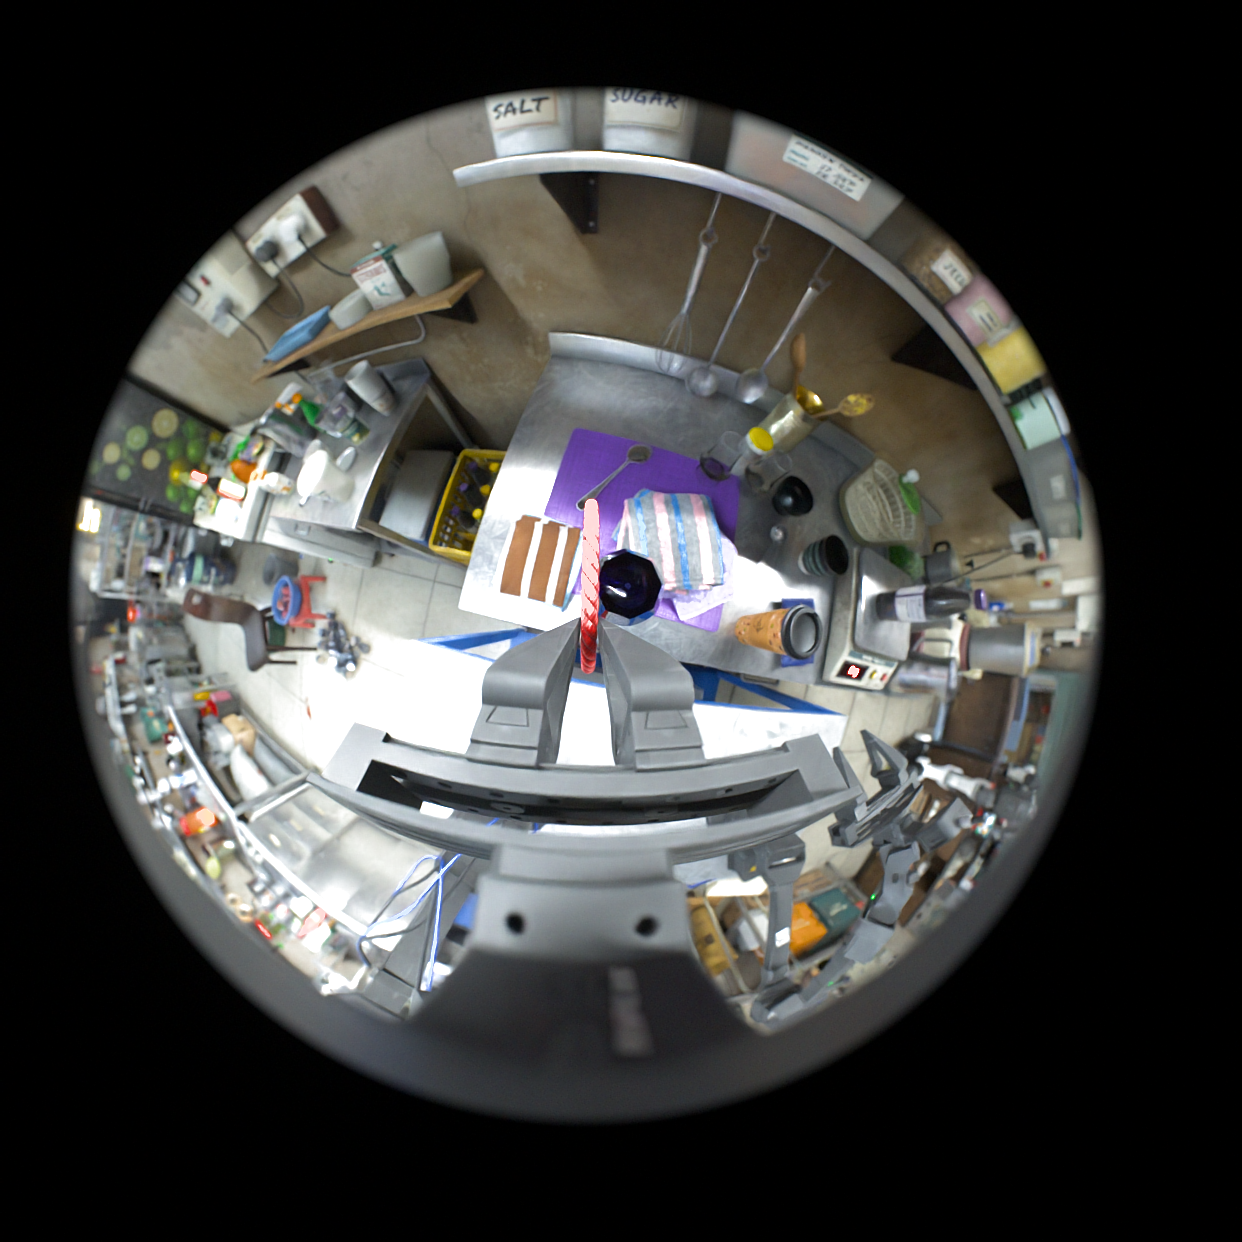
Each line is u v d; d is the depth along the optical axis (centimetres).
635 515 42.3
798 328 24.6
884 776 16.4
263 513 51.8
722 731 40.7
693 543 38.1
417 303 23.3
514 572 44.4
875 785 123.3
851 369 25.9
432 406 72.7
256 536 51.3
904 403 23.4
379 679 127.7
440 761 5.4
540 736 6.5
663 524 40.3
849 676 41.0
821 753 5.3
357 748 5.2
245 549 132.0
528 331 42.5
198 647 124.7
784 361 33.5
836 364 27.1
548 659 8.4
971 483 22.6
